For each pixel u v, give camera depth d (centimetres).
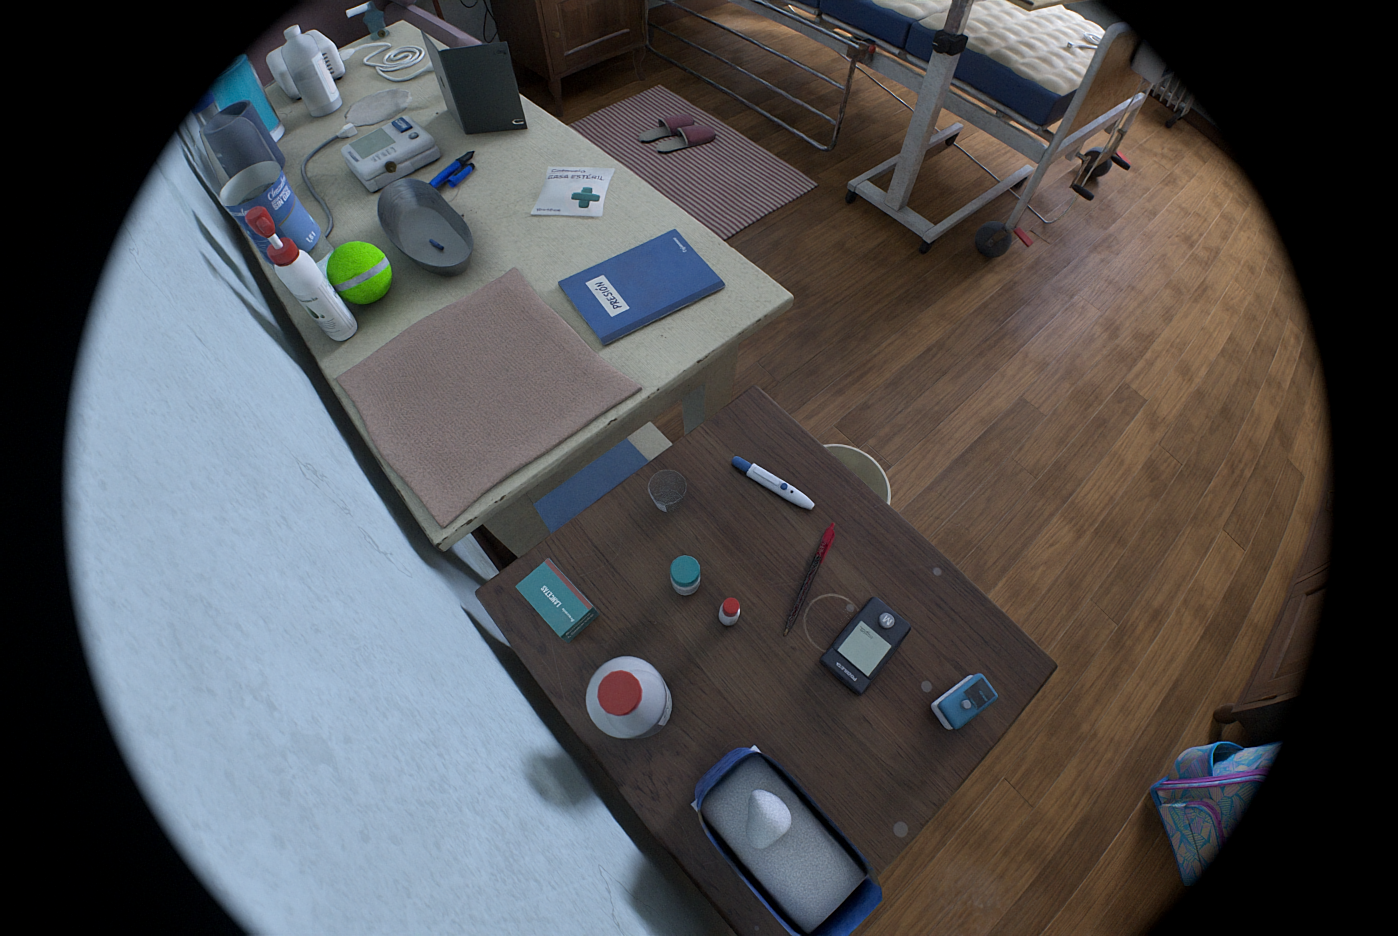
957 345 166.8
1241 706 109.3
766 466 67.8
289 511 32.6
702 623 59.6
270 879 12.0
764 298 74.1
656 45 244.7
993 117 150.8
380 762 22.1
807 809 40.0
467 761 31.0
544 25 183.3
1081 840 109.6
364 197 84.0
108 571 13.7
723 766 43.0
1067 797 113.7
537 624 59.5
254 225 54.2
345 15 148.9
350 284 67.7
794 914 36.5
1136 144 222.2
